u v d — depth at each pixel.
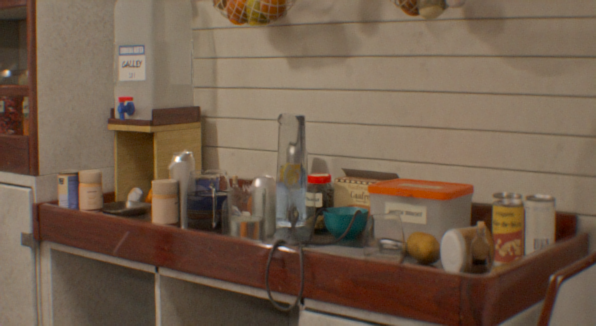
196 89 2.996
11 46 3.639
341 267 1.914
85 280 2.782
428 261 2.030
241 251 2.104
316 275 1.961
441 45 2.377
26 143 2.699
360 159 2.576
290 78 2.726
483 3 2.286
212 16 2.927
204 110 2.977
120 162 2.894
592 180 2.118
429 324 1.810
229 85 2.895
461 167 2.361
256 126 2.829
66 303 2.726
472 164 2.337
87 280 2.788
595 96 2.102
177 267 2.254
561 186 2.174
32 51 2.657
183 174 2.422
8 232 2.770
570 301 1.665
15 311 2.773
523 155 2.239
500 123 2.276
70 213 2.543
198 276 2.246
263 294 2.105
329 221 2.340
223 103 2.917
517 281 1.801
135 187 2.948
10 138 2.759
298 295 1.968
